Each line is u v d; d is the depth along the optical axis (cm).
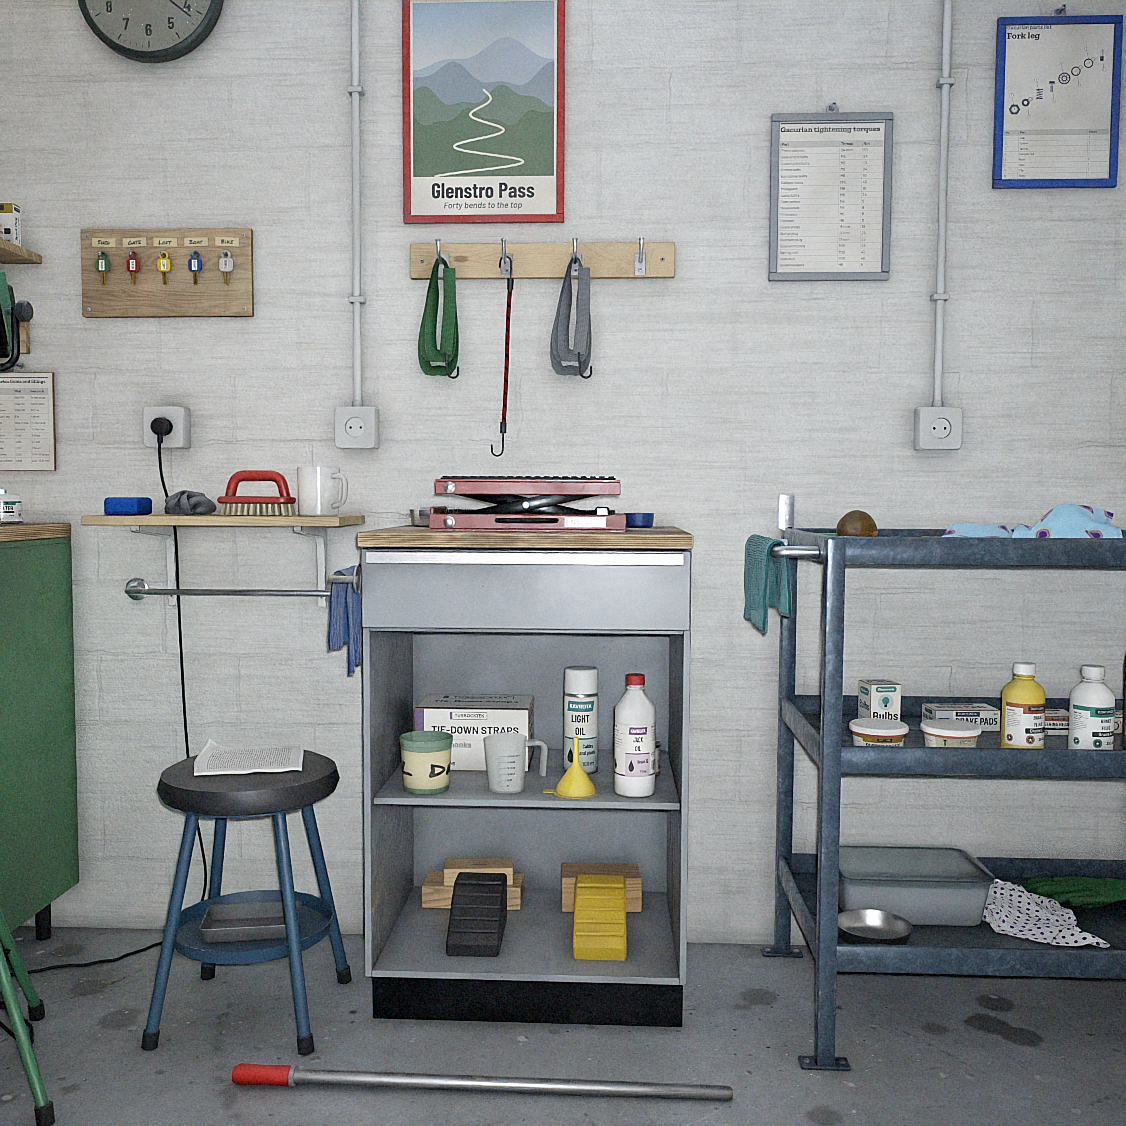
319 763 195.4
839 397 221.6
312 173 224.1
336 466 227.7
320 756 200.6
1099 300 217.9
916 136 217.7
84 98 225.5
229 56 223.5
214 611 230.9
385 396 226.3
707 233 220.9
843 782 226.5
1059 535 188.8
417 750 191.6
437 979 195.0
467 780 202.1
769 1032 191.7
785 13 217.5
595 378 223.9
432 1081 171.6
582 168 221.4
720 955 223.7
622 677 226.4
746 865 228.6
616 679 226.5
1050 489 220.7
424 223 223.0
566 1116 165.5
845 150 217.6
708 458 223.7
